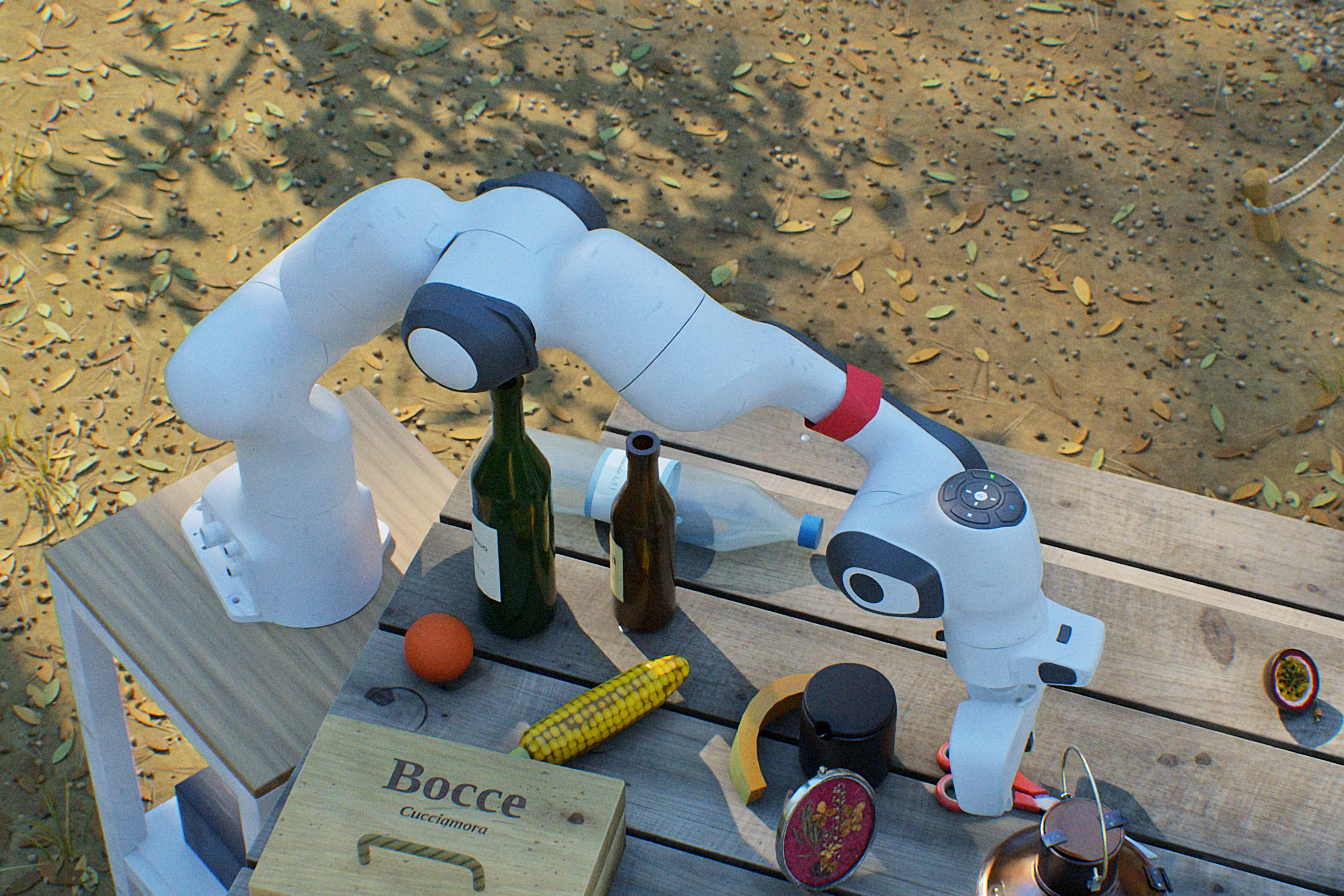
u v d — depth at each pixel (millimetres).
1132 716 2772
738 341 2513
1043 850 2384
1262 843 2673
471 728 2761
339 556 2983
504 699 2785
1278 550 3320
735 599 2880
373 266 2588
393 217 2574
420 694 2789
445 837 2566
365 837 2523
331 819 2579
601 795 2597
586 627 2845
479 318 2502
